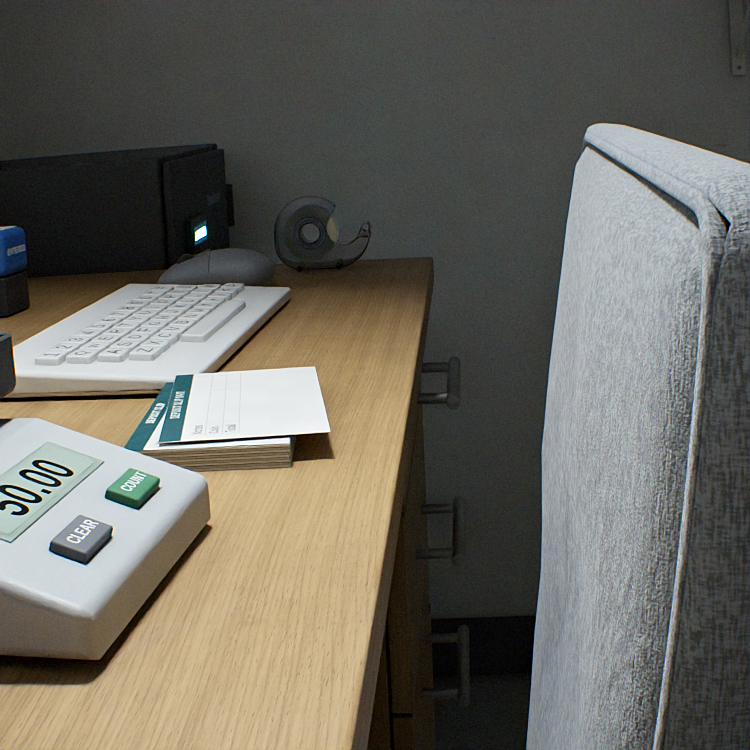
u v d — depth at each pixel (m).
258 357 0.910
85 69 1.933
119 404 0.789
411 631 1.042
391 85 1.908
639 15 1.859
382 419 0.720
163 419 0.696
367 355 0.896
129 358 0.843
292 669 0.408
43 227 1.522
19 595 0.405
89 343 0.871
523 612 2.070
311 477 0.618
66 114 1.950
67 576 0.422
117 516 0.481
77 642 0.405
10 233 1.160
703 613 0.244
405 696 1.036
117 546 0.456
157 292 1.085
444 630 2.078
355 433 0.693
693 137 1.893
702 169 0.270
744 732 0.248
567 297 0.515
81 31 1.920
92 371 0.809
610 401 0.317
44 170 1.507
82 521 0.457
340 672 0.405
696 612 0.245
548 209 1.932
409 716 1.043
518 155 1.918
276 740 0.361
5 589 0.406
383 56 1.900
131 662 0.418
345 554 0.511
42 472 0.496
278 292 1.121
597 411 0.332
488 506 2.036
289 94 1.921
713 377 0.236
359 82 1.911
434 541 2.055
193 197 1.631
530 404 1.997
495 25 1.878
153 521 0.487
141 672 0.410
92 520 0.461
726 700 0.246
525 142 1.913
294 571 0.495
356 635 0.433
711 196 0.245
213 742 0.361
